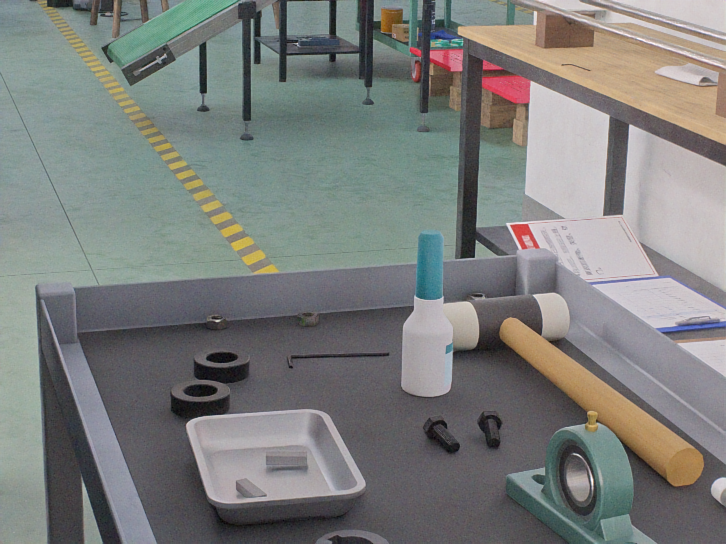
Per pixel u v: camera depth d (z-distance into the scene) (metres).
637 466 1.052
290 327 1.316
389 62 7.579
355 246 4.454
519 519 0.971
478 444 1.084
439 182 5.218
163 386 1.179
